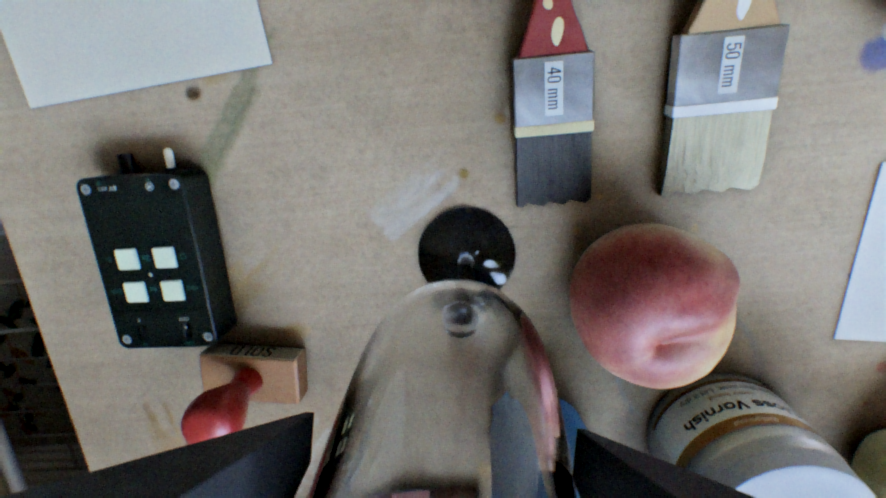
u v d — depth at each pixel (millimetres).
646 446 301
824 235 259
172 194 248
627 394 292
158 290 263
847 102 240
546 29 220
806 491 214
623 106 247
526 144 243
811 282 266
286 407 309
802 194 254
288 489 80
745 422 239
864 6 228
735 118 233
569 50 223
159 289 263
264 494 71
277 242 279
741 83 225
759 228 260
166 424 318
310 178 267
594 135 252
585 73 226
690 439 251
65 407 629
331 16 243
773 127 245
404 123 256
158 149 268
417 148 259
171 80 256
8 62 260
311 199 270
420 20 242
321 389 304
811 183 252
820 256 262
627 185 258
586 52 222
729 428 239
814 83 239
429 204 267
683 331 199
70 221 283
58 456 747
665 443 269
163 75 256
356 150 261
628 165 255
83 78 258
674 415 271
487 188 263
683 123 235
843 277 264
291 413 310
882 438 267
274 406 309
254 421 314
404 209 269
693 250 205
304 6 243
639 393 291
